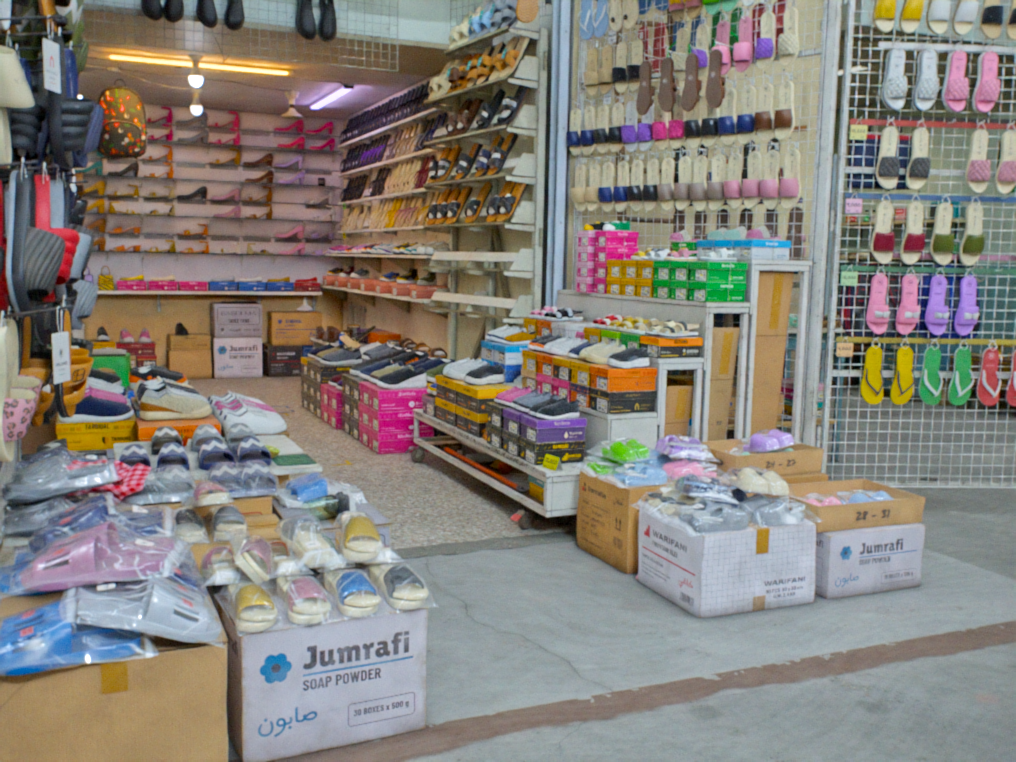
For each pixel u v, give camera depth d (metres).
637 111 4.722
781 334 4.303
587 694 2.527
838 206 4.247
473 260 5.793
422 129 7.022
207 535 2.676
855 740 2.313
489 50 5.655
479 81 5.554
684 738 2.304
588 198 5.128
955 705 2.509
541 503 3.986
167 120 8.474
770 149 4.467
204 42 5.352
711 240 4.398
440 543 3.825
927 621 3.100
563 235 5.357
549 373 4.434
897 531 3.362
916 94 4.150
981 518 4.392
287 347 8.864
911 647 2.885
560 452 3.997
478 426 4.540
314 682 2.186
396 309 7.805
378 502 4.444
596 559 3.668
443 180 6.024
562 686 2.571
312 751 2.201
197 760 2.012
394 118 7.411
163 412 3.822
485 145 5.962
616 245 4.845
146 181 8.533
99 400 3.838
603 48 5.029
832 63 4.164
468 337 6.268
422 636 2.292
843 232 9.516
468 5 5.777
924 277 4.390
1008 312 7.858
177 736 1.990
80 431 3.806
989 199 4.282
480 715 2.398
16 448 4.329
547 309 5.211
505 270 5.809
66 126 2.218
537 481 4.044
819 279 4.276
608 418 3.941
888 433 6.574
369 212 8.433
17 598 2.222
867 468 5.423
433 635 2.898
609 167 5.052
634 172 4.935
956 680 2.661
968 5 4.099
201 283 8.605
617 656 2.773
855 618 3.113
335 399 6.260
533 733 2.313
